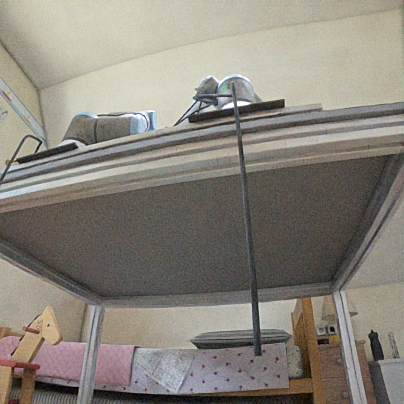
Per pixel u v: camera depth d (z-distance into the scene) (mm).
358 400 838
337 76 1822
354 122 410
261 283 1096
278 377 1136
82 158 508
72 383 1312
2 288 1694
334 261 916
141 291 1205
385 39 1702
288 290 1126
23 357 1143
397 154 453
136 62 2046
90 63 2053
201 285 1115
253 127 442
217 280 1061
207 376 1214
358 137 391
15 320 1751
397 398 1330
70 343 1448
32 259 912
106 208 645
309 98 1893
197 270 972
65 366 1373
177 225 708
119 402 1302
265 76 1914
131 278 1060
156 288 1160
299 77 1873
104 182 487
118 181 502
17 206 554
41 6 1659
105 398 1339
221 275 1014
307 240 778
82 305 2552
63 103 2219
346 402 1432
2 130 1834
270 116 472
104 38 1884
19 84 2016
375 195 572
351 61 1780
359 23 1711
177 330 2287
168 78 2034
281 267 951
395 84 1755
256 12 1734
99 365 1342
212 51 1936
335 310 1052
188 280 1064
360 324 1955
